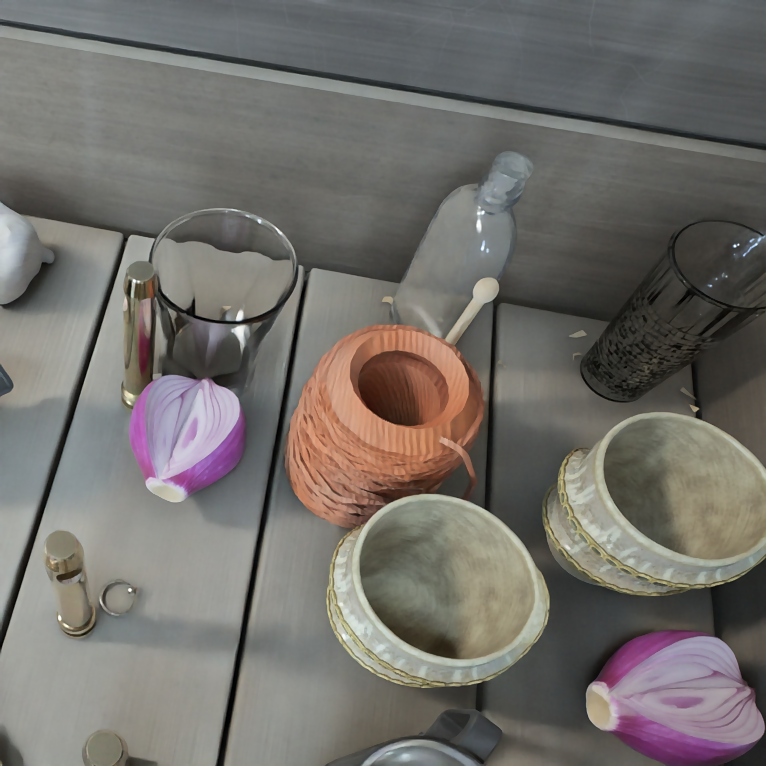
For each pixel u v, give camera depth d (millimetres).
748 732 324
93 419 447
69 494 427
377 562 392
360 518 394
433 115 395
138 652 390
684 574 341
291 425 403
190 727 375
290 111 411
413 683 347
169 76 408
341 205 460
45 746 370
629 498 412
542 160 404
